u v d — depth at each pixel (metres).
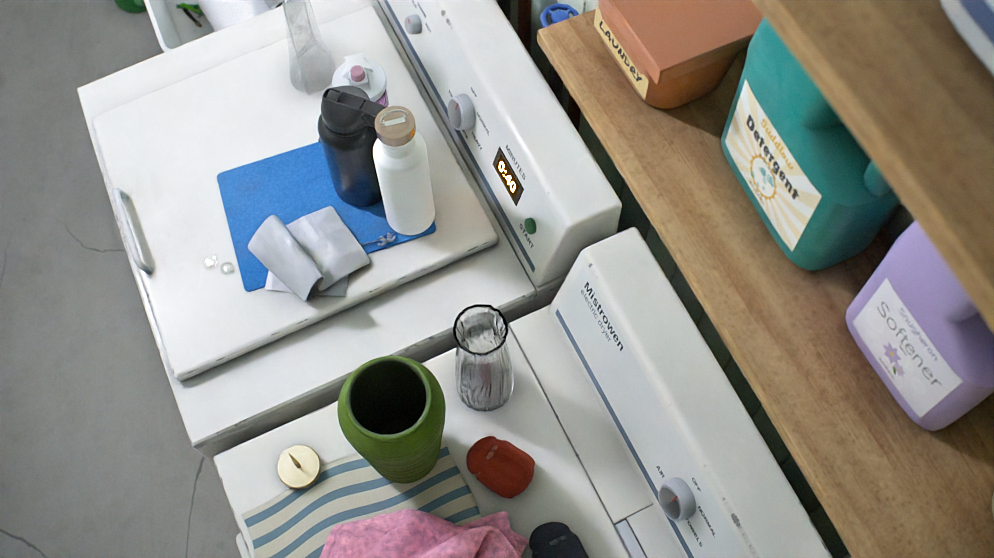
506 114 1.412
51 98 2.739
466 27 1.482
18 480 2.244
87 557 2.166
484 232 1.470
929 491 0.818
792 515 1.157
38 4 2.901
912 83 0.492
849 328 0.875
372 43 1.627
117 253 2.515
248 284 1.429
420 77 1.628
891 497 0.816
